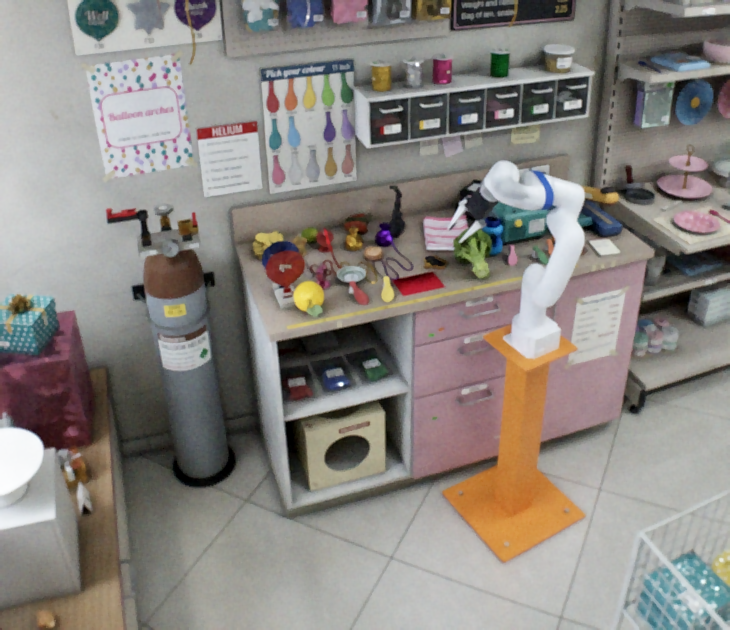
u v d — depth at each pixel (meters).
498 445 2.789
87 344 2.707
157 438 2.957
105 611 1.809
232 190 2.669
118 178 2.516
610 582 2.365
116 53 2.361
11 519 1.728
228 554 2.507
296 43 2.531
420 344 2.466
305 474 2.691
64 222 2.508
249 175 2.669
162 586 2.377
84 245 2.563
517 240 2.697
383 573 2.434
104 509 2.129
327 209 2.807
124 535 2.357
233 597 2.345
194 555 2.500
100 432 2.433
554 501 2.689
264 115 2.600
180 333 2.533
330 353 2.745
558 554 2.483
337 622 2.262
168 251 2.331
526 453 2.525
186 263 2.480
